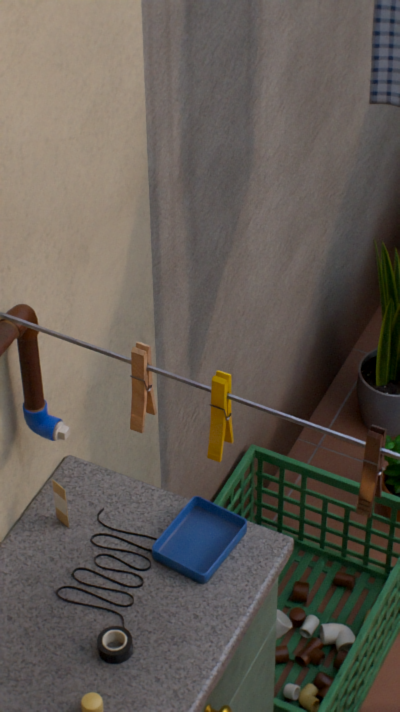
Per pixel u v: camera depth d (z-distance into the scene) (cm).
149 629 202.6
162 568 209.5
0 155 180.6
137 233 223.5
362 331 356.9
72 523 214.9
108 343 226.2
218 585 207.5
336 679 263.8
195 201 240.0
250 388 294.3
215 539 212.5
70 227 203.1
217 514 215.1
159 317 241.2
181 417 264.3
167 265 237.6
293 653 296.5
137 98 209.6
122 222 217.6
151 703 194.8
